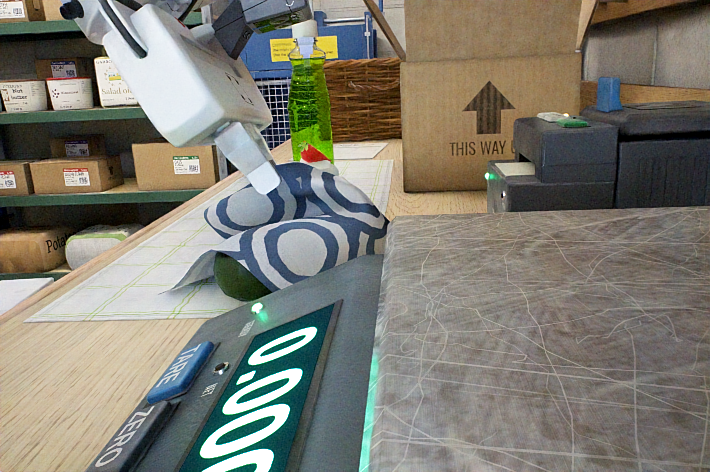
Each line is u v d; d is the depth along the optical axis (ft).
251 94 1.551
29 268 10.265
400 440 0.346
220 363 0.717
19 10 9.197
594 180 1.417
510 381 0.404
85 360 1.095
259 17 1.281
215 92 1.097
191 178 9.675
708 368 0.408
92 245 10.072
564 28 2.151
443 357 0.442
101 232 10.187
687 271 0.591
